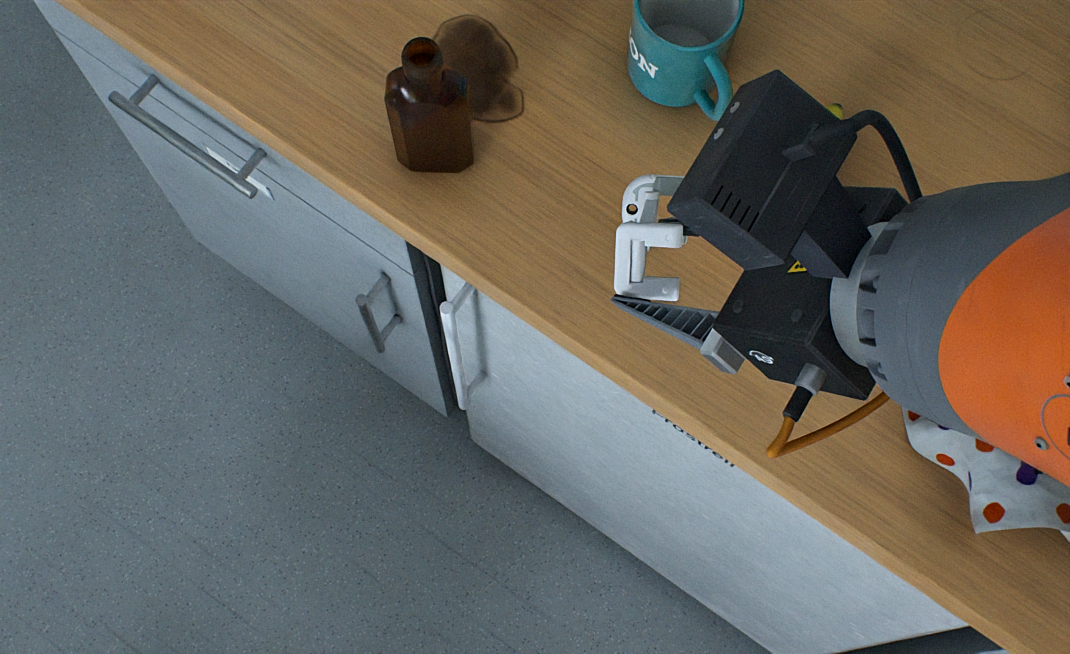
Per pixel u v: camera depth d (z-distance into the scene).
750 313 0.576
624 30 1.021
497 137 0.990
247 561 1.786
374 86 1.003
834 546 1.063
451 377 1.584
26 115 1.996
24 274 1.915
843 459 0.914
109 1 1.024
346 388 1.865
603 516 1.639
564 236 0.965
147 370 1.870
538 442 1.496
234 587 1.775
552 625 1.763
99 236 1.935
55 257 1.924
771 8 1.028
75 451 1.832
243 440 1.839
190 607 1.766
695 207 0.494
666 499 1.319
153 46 1.012
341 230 1.201
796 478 0.910
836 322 0.540
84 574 1.779
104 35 1.145
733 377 0.932
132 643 1.750
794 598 1.331
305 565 1.785
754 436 0.919
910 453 0.916
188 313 1.898
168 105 1.217
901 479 0.910
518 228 0.967
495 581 1.781
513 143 0.989
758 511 1.124
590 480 1.491
